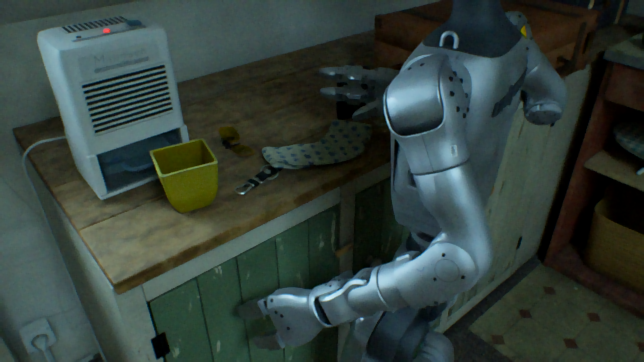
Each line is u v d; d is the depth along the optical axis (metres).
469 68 0.550
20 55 0.989
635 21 1.709
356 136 0.972
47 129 1.026
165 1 1.139
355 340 0.792
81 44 0.688
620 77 1.401
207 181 0.751
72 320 1.334
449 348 1.098
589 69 1.496
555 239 1.787
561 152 1.638
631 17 1.753
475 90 0.553
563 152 1.651
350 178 0.894
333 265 1.014
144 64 0.753
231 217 0.772
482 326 1.628
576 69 1.283
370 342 0.773
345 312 0.653
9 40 0.965
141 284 0.708
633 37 1.486
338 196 0.927
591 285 1.750
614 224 1.647
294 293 0.709
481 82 0.553
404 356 0.751
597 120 1.527
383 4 1.613
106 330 0.977
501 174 1.381
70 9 1.007
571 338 1.583
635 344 1.559
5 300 1.183
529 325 1.629
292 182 0.854
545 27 1.119
